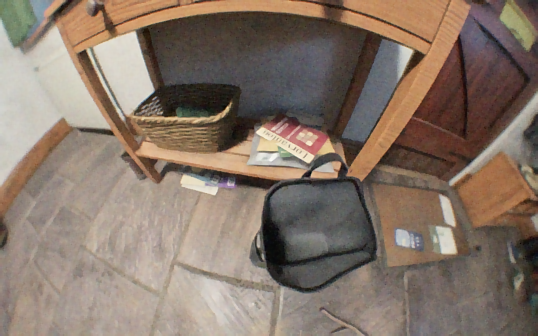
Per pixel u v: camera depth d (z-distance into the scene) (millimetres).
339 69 495
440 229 603
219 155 544
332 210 449
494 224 531
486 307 273
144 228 568
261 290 477
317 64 499
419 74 183
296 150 480
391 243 581
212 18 406
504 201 396
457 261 484
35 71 367
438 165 777
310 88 580
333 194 360
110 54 488
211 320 395
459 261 481
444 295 394
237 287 478
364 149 375
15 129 411
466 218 644
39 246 353
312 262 361
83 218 531
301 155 469
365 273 512
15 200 429
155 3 154
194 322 381
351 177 297
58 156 768
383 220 655
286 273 309
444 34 119
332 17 163
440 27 115
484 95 348
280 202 346
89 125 774
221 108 630
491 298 291
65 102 604
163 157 524
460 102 446
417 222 641
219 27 432
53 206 518
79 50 196
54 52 320
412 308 394
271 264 343
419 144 681
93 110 655
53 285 284
